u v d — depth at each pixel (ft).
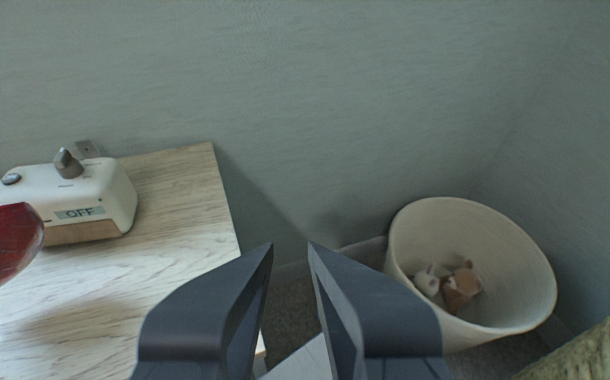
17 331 0.964
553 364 1.835
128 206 1.219
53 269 1.126
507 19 1.881
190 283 0.286
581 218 2.376
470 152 2.822
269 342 2.856
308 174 2.275
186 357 0.216
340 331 0.345
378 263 3.486
